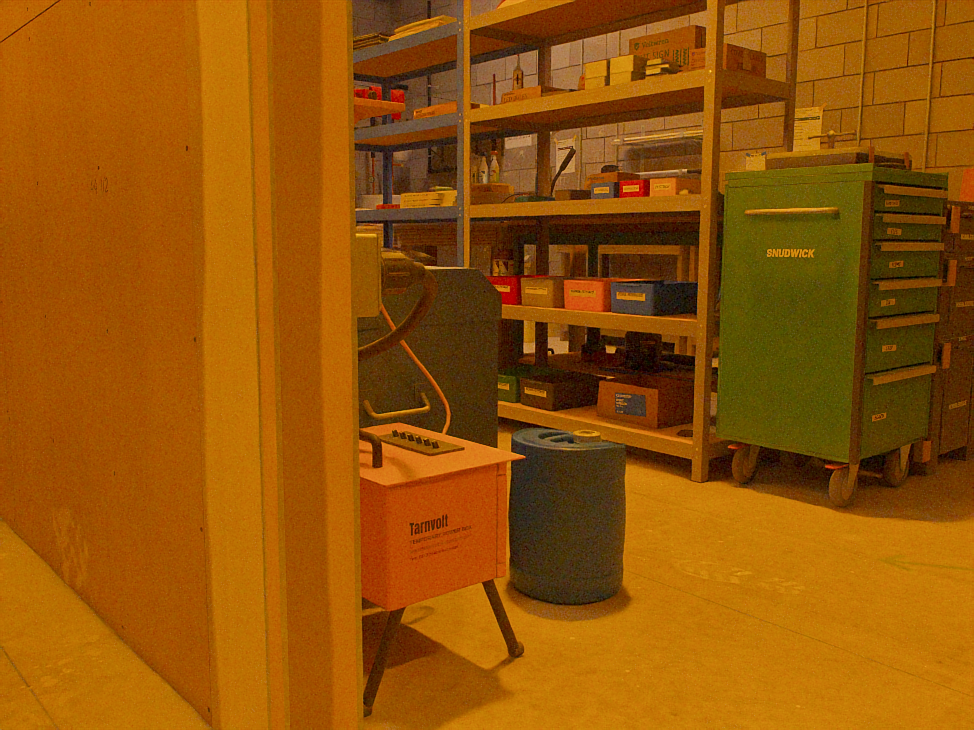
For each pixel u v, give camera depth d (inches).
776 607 74.53
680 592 77.67
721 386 111.31
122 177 59.08
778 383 105.19
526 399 140.06
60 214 70.44
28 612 73.09
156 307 56.32
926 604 75.24
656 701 59.18
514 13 132.07
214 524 52.04
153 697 59.51
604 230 147.17
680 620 71.90
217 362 49.83
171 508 57.18
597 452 73.23
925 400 109.08
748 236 106.65
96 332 65.95
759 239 105.56
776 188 103.32
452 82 340.82
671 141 264.86
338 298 48.60
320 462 48.95
